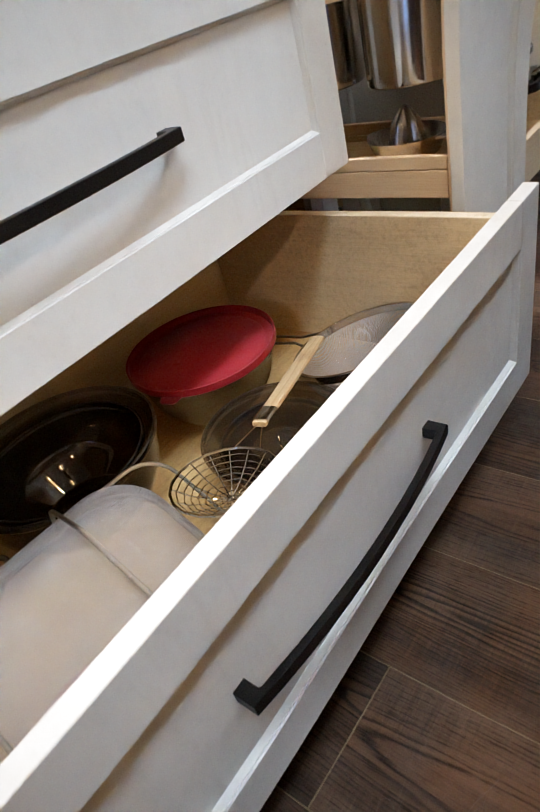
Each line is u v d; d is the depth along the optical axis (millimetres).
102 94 499
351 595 468
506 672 657
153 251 573
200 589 348
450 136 736
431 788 588
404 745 625
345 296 906
